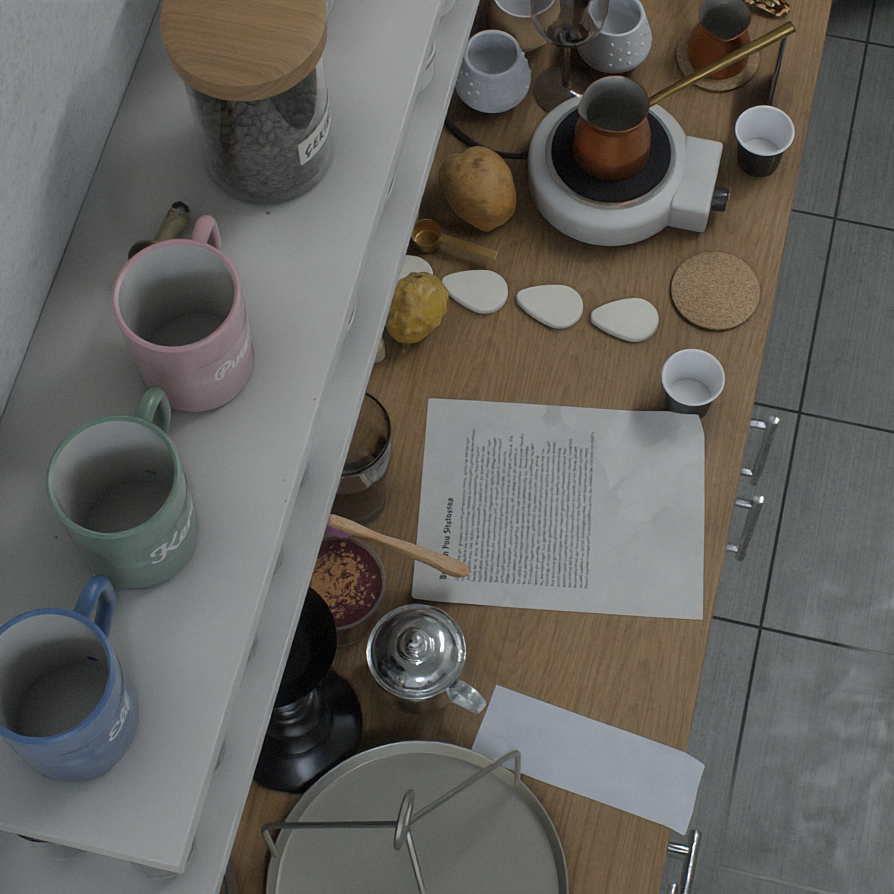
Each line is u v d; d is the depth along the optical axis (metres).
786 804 2.651
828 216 3.061
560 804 1.771
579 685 1.821
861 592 2.785
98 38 1.299
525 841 1.754
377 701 1.816
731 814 2.646
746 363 1.968
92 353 1.284
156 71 1.383
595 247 2.029
